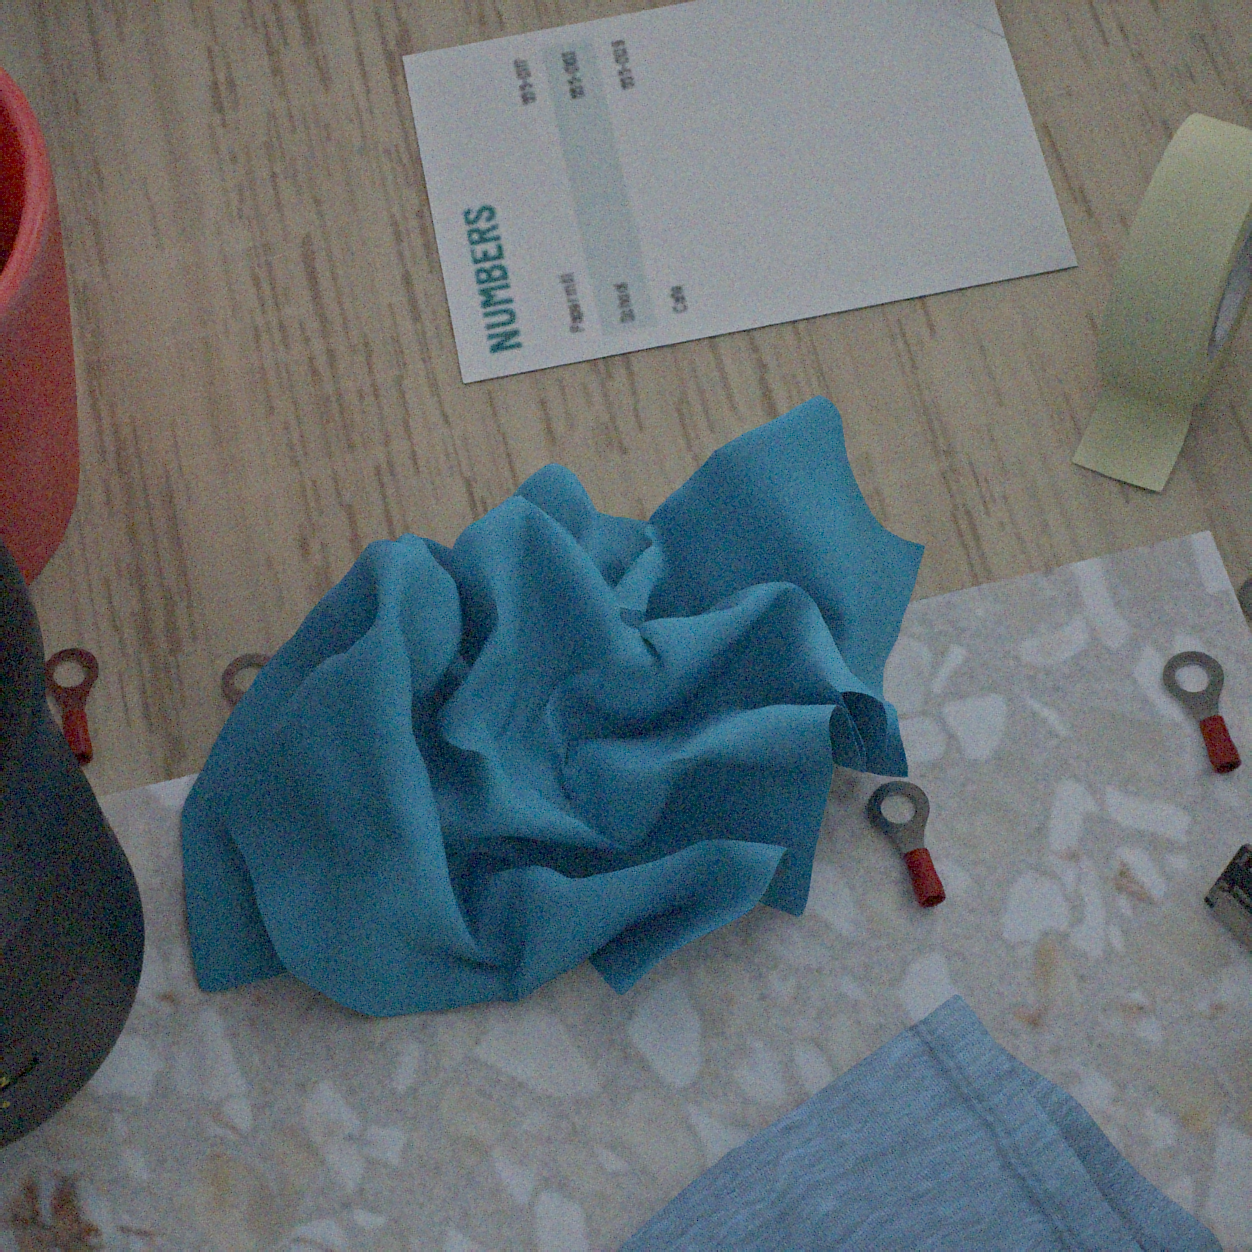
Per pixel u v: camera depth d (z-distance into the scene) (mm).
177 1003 547
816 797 534
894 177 626
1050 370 600
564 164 636
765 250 620
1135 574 574
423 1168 527
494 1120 530
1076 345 603
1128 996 532
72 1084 506
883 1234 504
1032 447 591
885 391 601
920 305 611
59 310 542
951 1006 520
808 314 611
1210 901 536
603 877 525
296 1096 536
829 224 622
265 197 639
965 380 601
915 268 615
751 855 522
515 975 534
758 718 527
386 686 520
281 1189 527
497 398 608
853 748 534
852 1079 515
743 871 523
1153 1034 528
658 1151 525
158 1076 540
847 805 555
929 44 643
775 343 609
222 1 668
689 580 573
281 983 547
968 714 562
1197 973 533
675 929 535
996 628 571
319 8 664
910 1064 514
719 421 601
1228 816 547
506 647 534
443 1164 527
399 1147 529
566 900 526
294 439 607
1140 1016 530
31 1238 527
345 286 626
